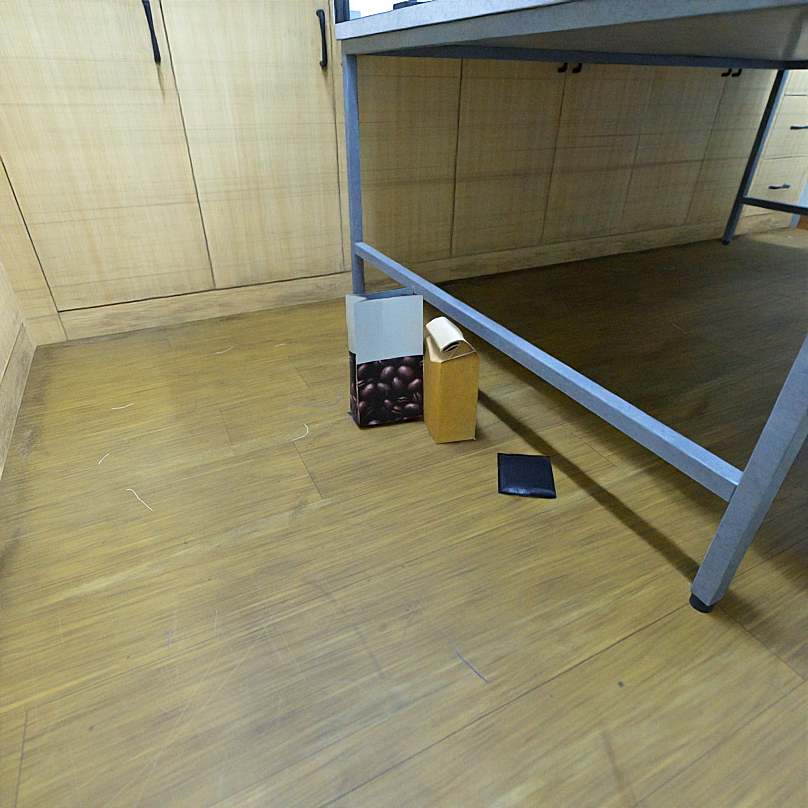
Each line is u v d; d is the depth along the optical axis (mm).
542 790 530
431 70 1524
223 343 1431
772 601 729
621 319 1607
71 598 721
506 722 587
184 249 1456
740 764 552
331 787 531
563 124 1810
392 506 885
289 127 1427
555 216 1989
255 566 772
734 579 761
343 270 1716
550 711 597
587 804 520
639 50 1537
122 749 559
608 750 563
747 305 1722
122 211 1346
